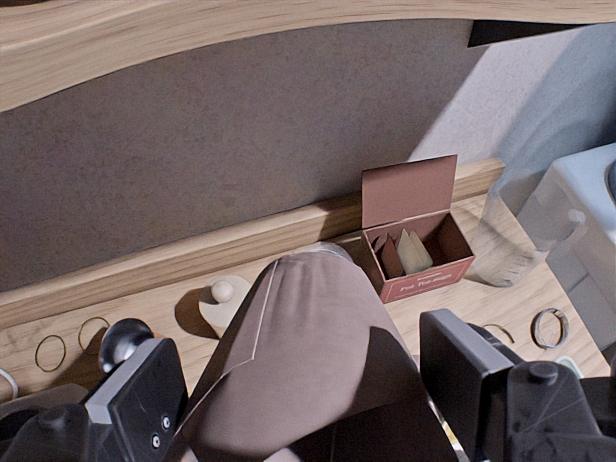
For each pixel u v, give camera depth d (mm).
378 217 469
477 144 537
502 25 310
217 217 472
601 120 612
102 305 476
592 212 487
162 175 385
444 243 525
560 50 420
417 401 113
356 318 102
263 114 371
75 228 391
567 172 527
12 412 327
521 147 587
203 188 423
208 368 94
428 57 376
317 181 484
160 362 79
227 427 72
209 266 505
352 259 529
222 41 114
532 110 512
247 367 85
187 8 100
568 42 411
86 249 426
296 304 107
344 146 449
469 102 455
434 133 484
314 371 79
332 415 70
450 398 72
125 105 302
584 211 502
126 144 336
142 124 326
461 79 417
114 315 469
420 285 469
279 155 424
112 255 454
